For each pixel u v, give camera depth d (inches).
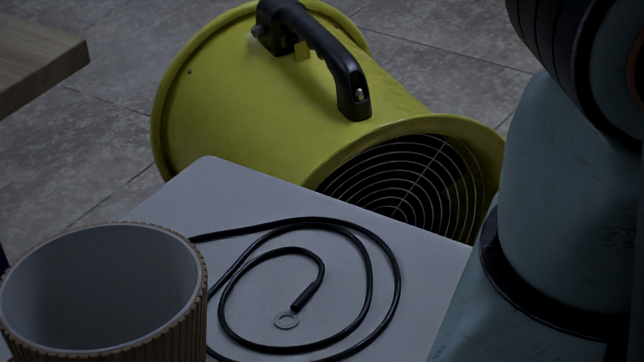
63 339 27.55
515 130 19.95
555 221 18.58
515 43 99.46
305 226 33.68
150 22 106.69
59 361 23.99
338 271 32.23
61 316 27.37
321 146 62.74
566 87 17.40
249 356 29.98
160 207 34.97
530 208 19.12
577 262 18.49
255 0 72.57
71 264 27.13
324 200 34.66
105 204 86.44
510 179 19.77
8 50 37.71
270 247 33.21
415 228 33.48
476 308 19.53
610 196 17.77
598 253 18.26
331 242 33.18
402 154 67.23
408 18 103.91
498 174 65.79
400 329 30.34
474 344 18.90
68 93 98.49
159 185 87.74
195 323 24.95
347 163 65.32
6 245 83.60
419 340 29.99
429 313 30.71
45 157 91.59
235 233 33.68
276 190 35.20
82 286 27.44
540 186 19.01
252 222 34.12
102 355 23.79
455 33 101.39
